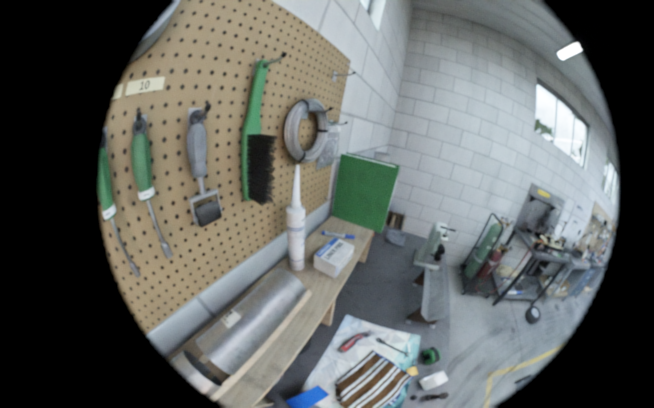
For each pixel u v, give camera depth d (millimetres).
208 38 107
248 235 340
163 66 63
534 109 1118
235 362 112
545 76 846
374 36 666
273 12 177
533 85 1012
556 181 1170
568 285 731
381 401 193
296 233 416
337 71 486
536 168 1303
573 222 1026
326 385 253
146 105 65
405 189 2007
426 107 1664
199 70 127
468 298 1473
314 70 384
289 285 321
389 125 1681
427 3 1066
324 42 362
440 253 753
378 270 863
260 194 283
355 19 456
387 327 531
